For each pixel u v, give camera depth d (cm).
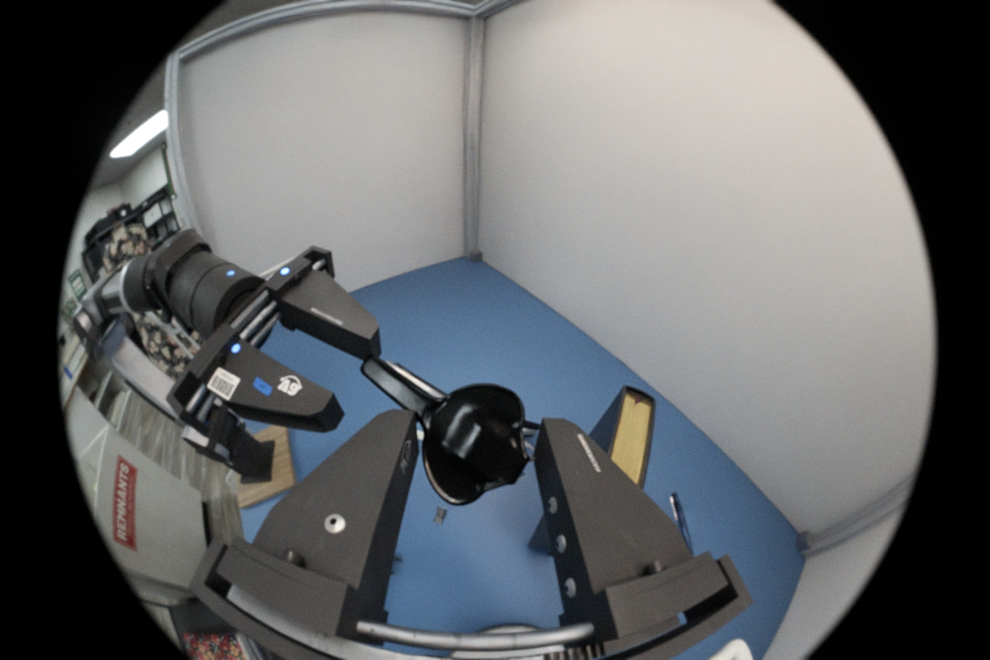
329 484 5.8
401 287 78.0
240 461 25.3
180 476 60.6
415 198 70.4
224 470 78.6
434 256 88.7
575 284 61.6
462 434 9.1
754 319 28.2
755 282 26.2
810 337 19.3
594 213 48.0
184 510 38.9
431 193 72.4
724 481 34.0
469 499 7.9
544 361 57.3
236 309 9.7
